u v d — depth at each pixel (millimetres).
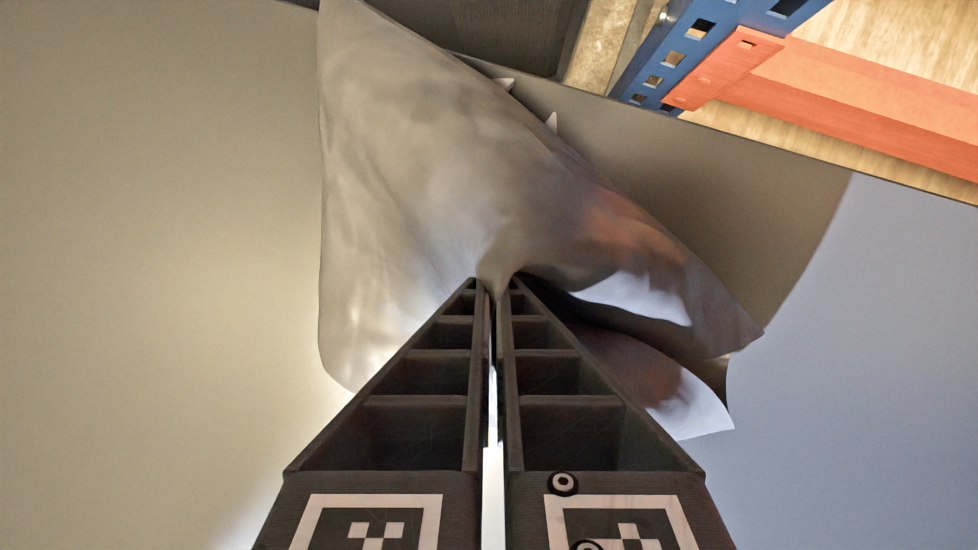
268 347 243
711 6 272
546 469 77
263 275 241
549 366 86
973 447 228
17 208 246
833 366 229
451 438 75
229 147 238
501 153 130
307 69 234
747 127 662
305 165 237
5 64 242
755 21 272
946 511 230
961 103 343
